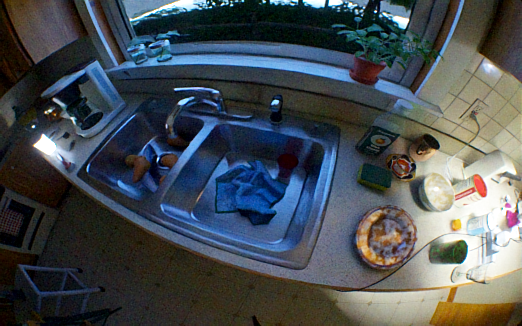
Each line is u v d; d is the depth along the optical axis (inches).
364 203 16.11
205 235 15.00
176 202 19.98
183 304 33.64
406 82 15.79
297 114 24.09
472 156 16.10
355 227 14.73
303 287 36.66
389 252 12.29
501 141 10.58
